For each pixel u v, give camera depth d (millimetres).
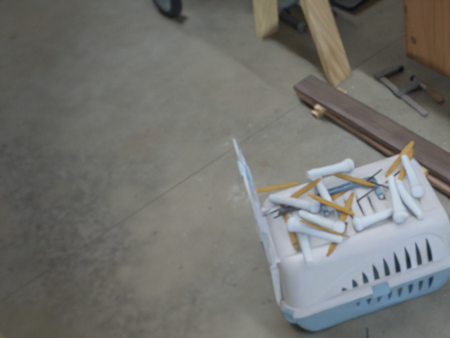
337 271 1518
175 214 2034
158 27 2816
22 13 3023
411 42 2409
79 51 2747
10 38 2877
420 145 2028
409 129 2197
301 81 2319
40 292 1874
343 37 2619
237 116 2339
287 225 1487
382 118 2135
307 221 1583
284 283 1517
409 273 1591
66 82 2597
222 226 1979
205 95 2445
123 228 2015
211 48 2661
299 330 1700
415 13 2296
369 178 1634
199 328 1735
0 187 2204
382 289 1585
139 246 1957
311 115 2301
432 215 1540
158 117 2381
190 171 2163
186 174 2155
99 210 2080
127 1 3002
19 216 2098
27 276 1920
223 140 2255
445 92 2313
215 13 2849
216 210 2028
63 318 1802
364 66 2469
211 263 1884
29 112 2483
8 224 2078
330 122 2264
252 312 1753
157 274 1876
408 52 2459
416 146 2027
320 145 2187
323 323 1642
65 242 1999
